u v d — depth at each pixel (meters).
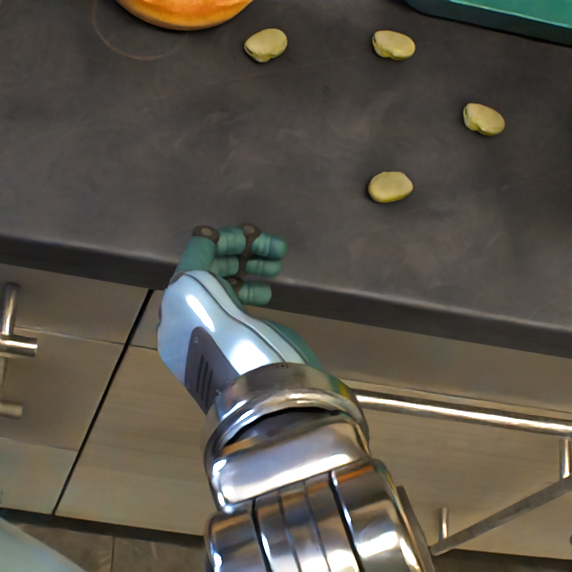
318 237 0.683
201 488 1.170
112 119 0.677
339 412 0.445
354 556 0.389
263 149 0.696
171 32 0.710
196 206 0.670
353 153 0.711
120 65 0.692
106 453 1.080
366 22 0.751
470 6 0.744
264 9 0.734
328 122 0.715
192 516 1.284
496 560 1.618
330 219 0.690
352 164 0.708
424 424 0.941
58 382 0.908
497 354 0.795
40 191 0.649
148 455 1.075
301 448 0.440
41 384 0.916
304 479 0.435
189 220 0.666
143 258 0.651
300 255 0.676
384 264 0.688
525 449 0.987
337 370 0.842
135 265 0.656
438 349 0.794
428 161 0.723
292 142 0.703
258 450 0.442
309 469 0.436
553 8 0.796
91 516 1.324
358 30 0.747
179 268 0.537
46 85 0.675
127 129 0.677
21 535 0.160
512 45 0.777
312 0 0.747
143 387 0.904
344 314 0.699
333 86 0.726
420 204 0.710
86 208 0.652
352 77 0.732
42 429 1.026
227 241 0.567
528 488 1.099
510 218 0.723
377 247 0.691
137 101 0.686
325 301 0.684
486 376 0.835
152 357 0.843
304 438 0.441
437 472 1.064
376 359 0.818
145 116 0.684
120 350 0.835
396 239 0.696
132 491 1.202
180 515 1.284
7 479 1.201
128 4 0.687
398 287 0.685
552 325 0.703
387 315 0.696
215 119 0.695
